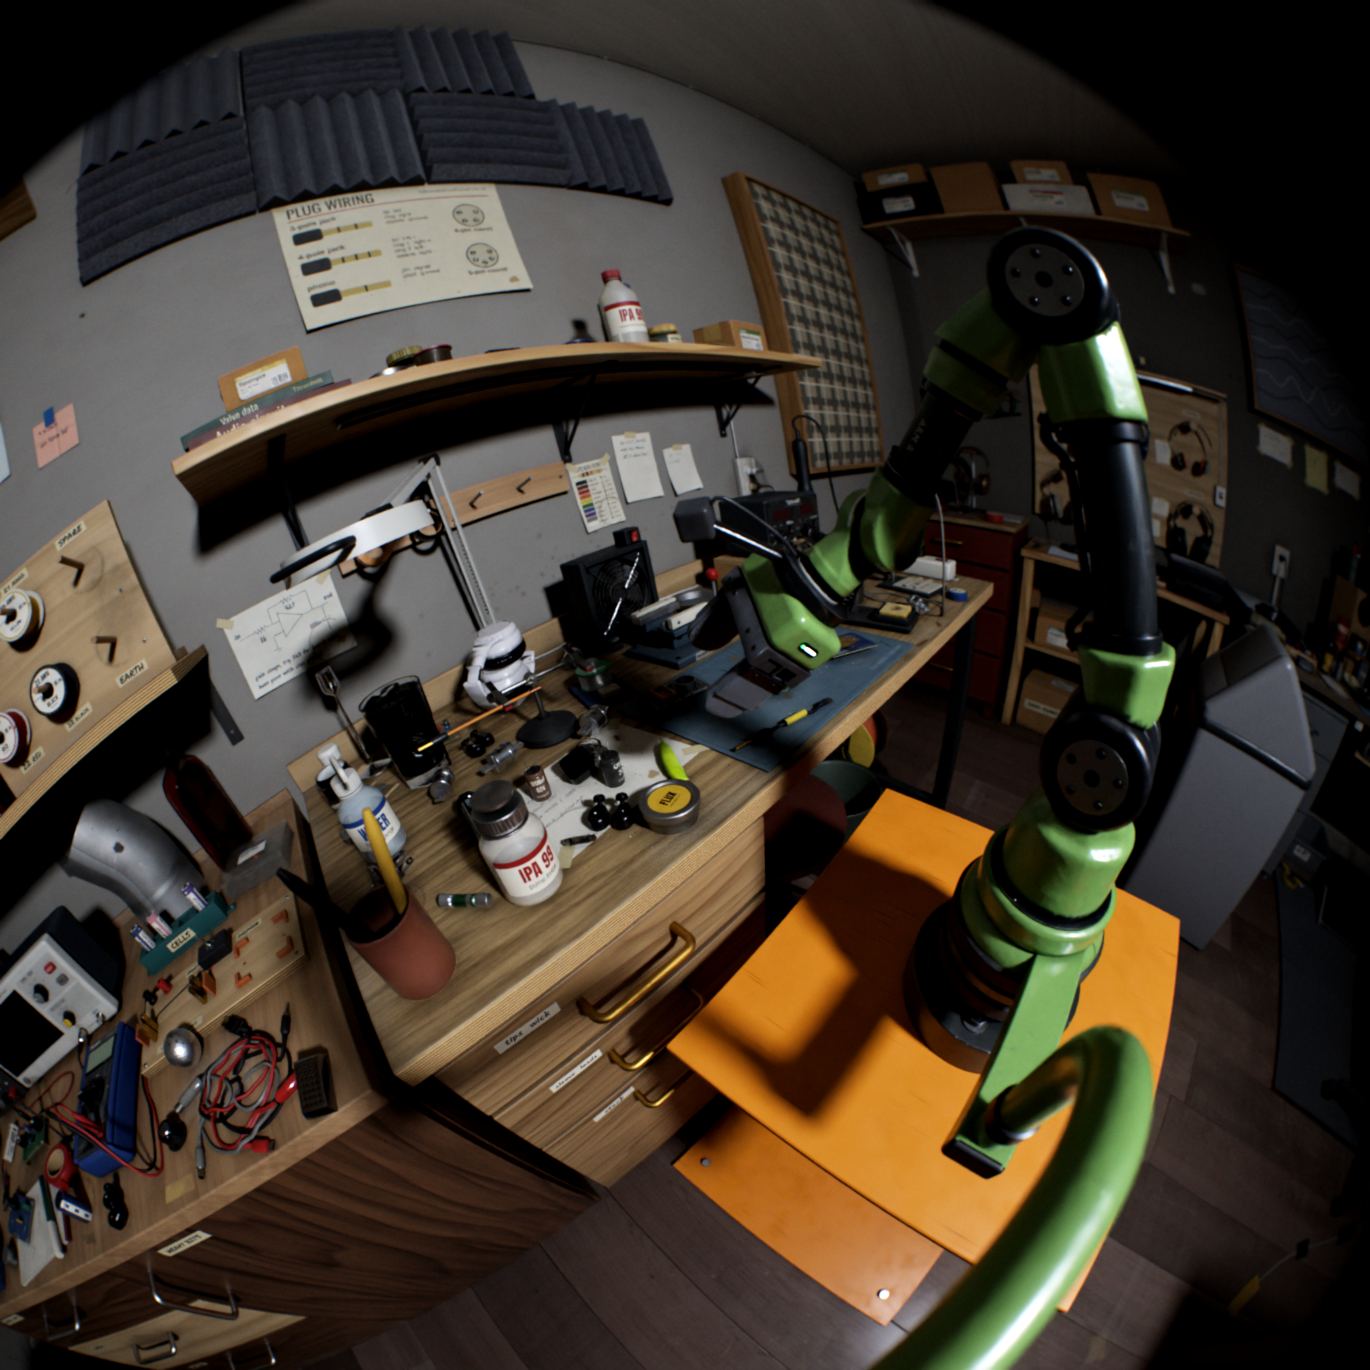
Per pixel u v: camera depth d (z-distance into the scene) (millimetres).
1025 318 91
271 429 340
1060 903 230
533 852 391
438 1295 585
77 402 235
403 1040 339
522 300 574
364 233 352
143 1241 190
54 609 298
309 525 586
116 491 358
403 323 496
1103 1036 92
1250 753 450
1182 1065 535
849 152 508
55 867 466
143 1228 194
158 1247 215
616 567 799
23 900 424
